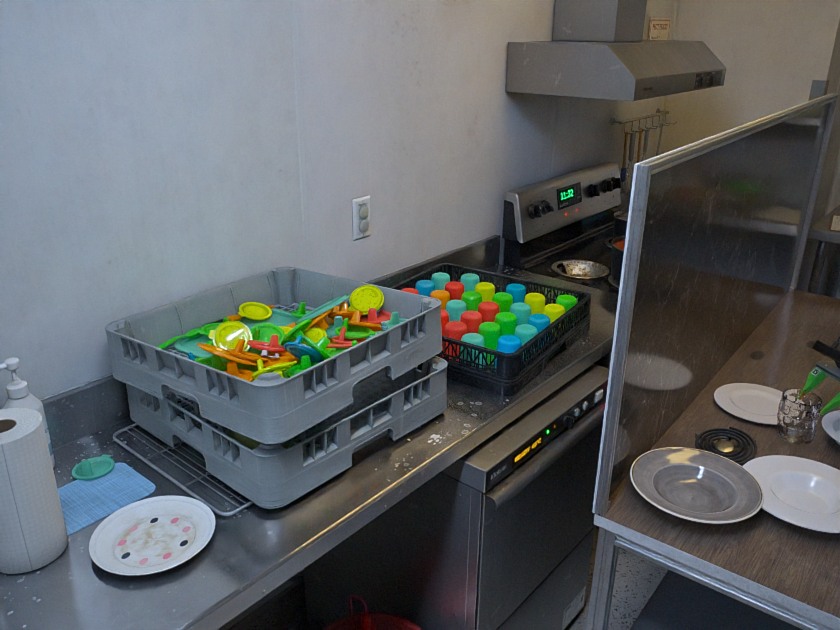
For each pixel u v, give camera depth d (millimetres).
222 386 1231
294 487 1258
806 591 1367
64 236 1362
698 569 1458
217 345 1388
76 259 1391
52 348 1398
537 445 1646
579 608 2197
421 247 2212
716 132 3212
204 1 1460
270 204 1720
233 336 1405
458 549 1614
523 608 1854
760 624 1912
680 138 3322
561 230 2683
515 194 2428
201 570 1123
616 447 1588
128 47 1365
